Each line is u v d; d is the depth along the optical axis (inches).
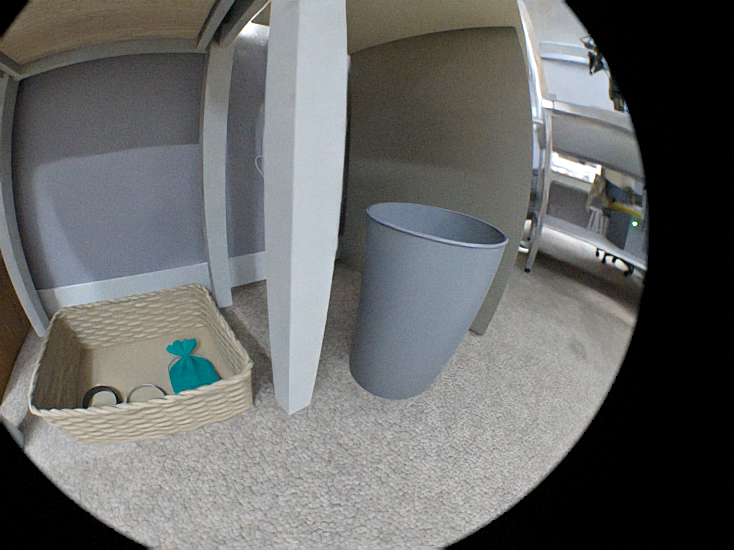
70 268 12.79
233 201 21.05
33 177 8.83
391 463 5.93
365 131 22.78
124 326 12.29
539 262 26.50
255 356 14.21
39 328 8.62
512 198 11.30
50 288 11.33
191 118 16.55
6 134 4.73
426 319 7.97
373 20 13.30
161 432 6.57
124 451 4.68
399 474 5.14
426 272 7.58
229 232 21.65
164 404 6.21
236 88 17.80
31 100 6.35
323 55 5.10
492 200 12.88
